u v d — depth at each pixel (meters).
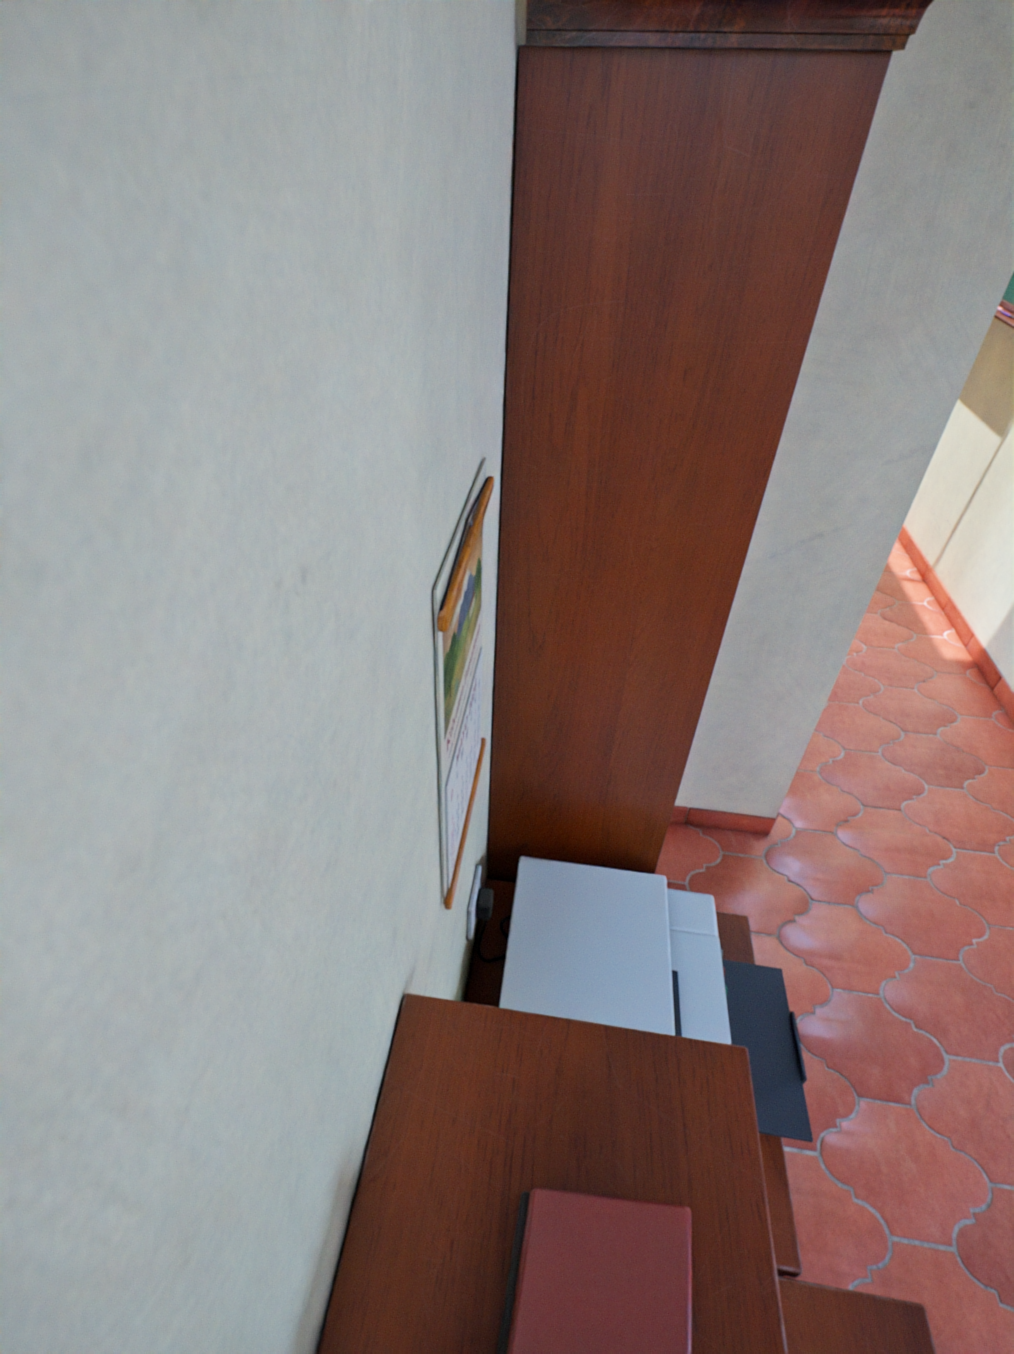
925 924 2.137
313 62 0.222
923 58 1.174
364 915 0.416
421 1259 0.444
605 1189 0.474
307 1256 0.374
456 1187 0.473
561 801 1.221
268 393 0.216
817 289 0.697
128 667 0.161
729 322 0.727
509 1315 0.416
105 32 0.132
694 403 0.781
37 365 0.125
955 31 1.149
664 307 0.727
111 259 0.141
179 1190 0.216
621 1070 0.531
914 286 1.372
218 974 0.227
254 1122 0.273
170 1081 0.203
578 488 0.863
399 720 0.452
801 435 1.576
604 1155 0.489
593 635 0.995
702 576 0.912
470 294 0.535
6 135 0.113
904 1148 1.680
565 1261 0.400
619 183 0.668
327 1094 0.378
